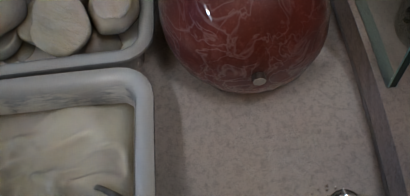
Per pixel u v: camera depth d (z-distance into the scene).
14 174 0.378
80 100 0.408
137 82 0.388
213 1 0.332
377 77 0.402
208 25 0.339
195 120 0.439
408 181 0.346
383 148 0.391
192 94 0.455
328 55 0.475
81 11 0.405
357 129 0.427
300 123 0.433
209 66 0.364
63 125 0.394
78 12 0.405
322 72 0.464
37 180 0.366
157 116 0.443
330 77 0.460
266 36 0.335
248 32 0.333
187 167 0.413
